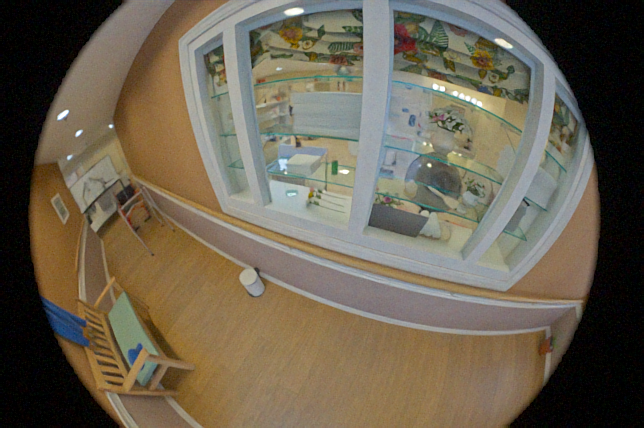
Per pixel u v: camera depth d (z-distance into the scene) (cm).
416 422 44.8
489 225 42.4
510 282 44.6
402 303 96.7
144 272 154.1
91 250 109.4
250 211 97.0
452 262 59.3
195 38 33.2
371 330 122.1
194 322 120.7
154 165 131.1
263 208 89.4
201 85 53.3
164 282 149.3
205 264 175.9
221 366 93.2
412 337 110.4
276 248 109.6
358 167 53.4
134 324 67.1
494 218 39.7
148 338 65.0
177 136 81.1
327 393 82.3
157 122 80.8
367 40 26.5
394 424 49.9
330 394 81.5
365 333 120.6
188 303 135.3
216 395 70.0
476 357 71.9
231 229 122.9
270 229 95.3
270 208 87.8
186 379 73.2
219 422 48.4
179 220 202.6
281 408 70.9
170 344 95.5
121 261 159.1
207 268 171.9
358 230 71.5
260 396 77.6
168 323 112.3
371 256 76.2
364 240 73.9
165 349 89.2
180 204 152.1
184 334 108.4
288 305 144.2
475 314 74.0
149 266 163.1
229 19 27.5
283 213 84.9
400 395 71.3
